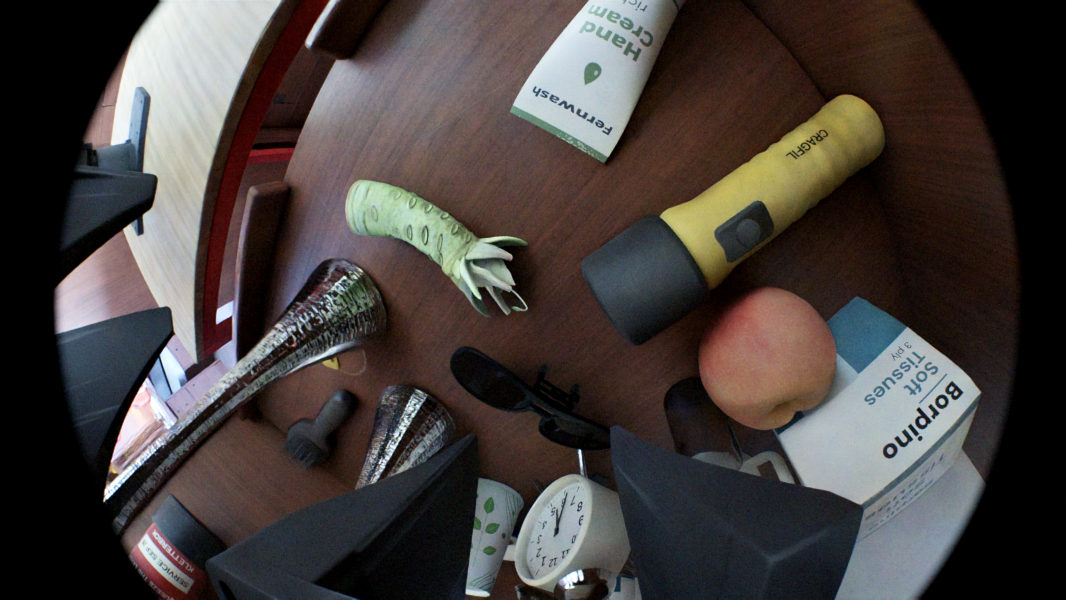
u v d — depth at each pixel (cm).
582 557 15.3
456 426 24.9
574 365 20.5
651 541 5.6
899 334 10.6
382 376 23.7
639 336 13.3
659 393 20.7
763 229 11.0
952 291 8.5
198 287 20.7
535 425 23.5
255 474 26.3
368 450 19.3
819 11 6.2
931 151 5.8
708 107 12.9
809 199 10.4
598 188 15.7
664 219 13.0
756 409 11.9
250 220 15.5
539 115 14.1
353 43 12.6
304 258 20.0
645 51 10.7
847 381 12.5
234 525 19.4
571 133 14.3
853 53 6.5
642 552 6.0
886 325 11.8
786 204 10.5
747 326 12.5
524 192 16.3
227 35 9.5
